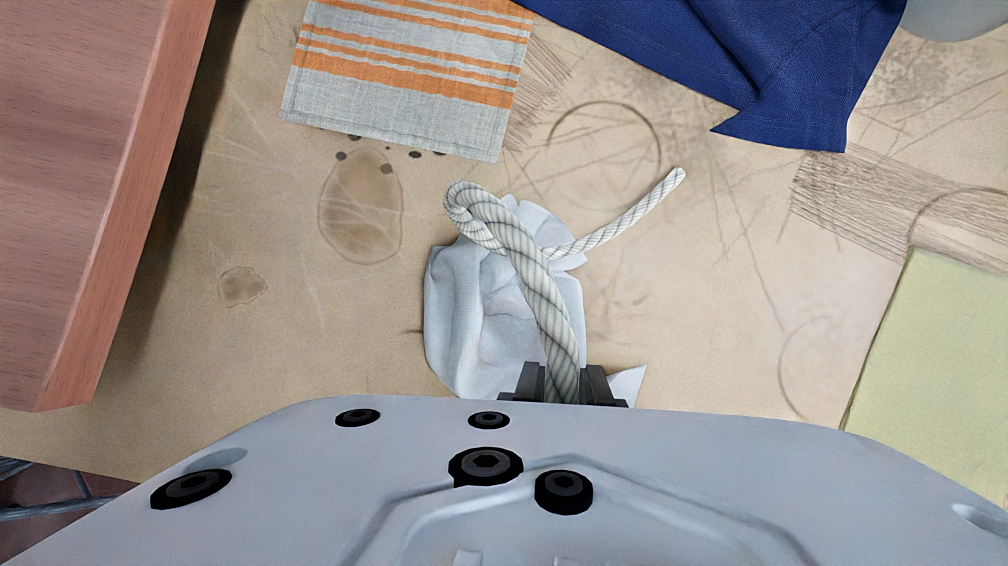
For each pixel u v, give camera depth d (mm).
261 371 343
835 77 340
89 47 282
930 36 346
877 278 331
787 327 330
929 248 332
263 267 350
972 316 325
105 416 344
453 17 361
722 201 341
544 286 134
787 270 334
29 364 266
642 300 336
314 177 355
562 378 128
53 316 268
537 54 357
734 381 328
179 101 302
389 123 355
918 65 344
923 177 337
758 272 335
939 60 344
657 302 336
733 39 337
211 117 363
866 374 323
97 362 289
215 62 367
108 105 279
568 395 128
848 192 338
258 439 51
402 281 345
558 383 128
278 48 366
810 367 327
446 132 352
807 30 342
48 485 1146
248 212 355
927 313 326
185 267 353
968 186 335
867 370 323
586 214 344
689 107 348
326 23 364
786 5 345
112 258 282
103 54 282
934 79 343
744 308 333
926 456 317
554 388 129
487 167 350
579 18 355
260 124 361
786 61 338
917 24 347
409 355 340
